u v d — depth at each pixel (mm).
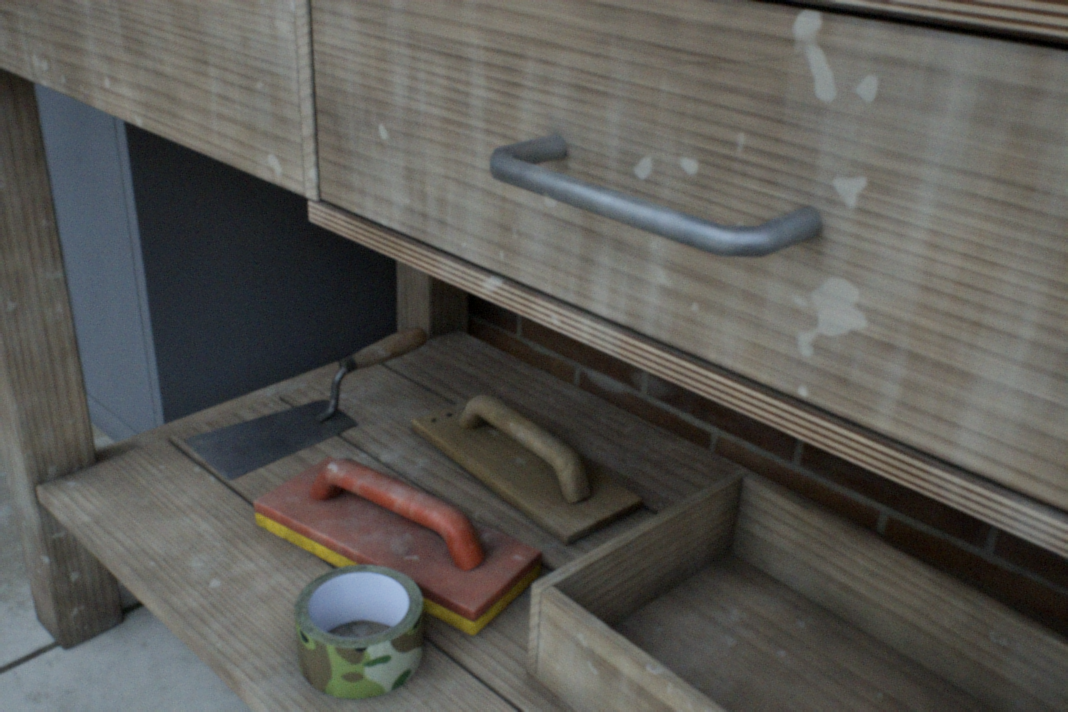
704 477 1192
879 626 942
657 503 1141
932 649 907
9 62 749
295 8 493
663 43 353
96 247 1433
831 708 870
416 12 434
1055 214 282
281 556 1030
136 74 621
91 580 1211
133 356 1456
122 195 1327
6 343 1043
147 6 588
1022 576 1082
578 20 376
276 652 911
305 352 1594
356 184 499
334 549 1010
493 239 443
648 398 1379
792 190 335
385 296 1674
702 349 381
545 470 1162
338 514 1045
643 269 389
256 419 1259
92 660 1209
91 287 1488
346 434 1240
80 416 1129
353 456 1198
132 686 1176
